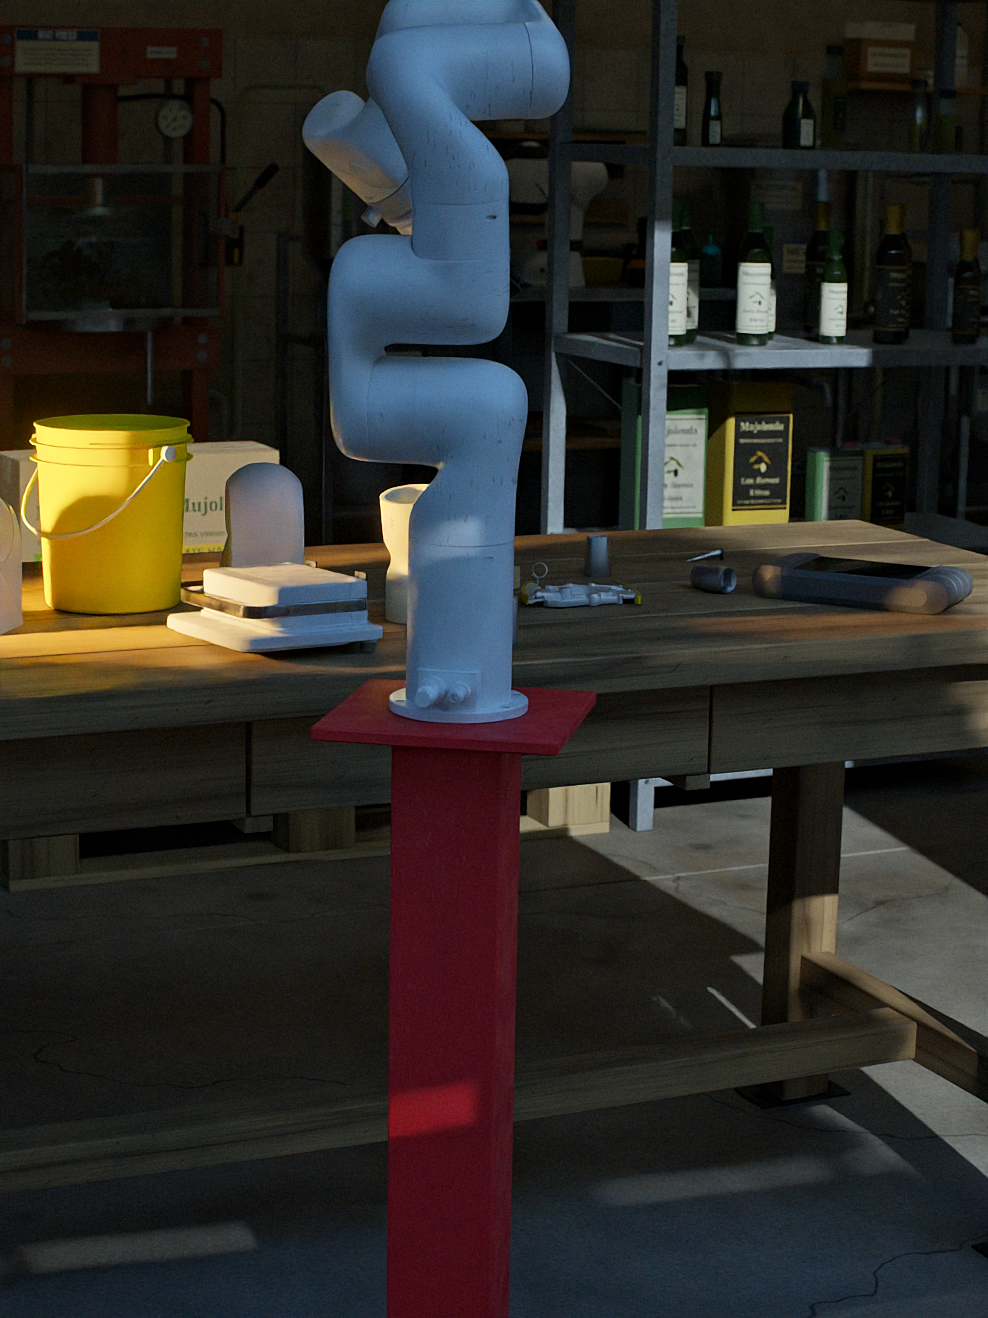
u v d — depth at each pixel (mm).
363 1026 3920
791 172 8213
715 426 5237
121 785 2510
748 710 2791
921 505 5700
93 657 2586
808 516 5329
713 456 5254
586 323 7993
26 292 7423
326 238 7536
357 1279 3044
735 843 4977
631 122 8541
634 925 4451
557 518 5319
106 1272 3041
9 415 7185
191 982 4103
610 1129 3531
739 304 5048
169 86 7226
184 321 7419
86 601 2803
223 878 4676
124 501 2777
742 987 4134
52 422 2873
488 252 2228
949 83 5510
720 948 4332
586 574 3113
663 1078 3180
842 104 5195
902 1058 3329
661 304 4845
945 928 4459
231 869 4725
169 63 7164
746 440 5201
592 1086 3139
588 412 8683
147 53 7129
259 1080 3685
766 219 8258
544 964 4233
